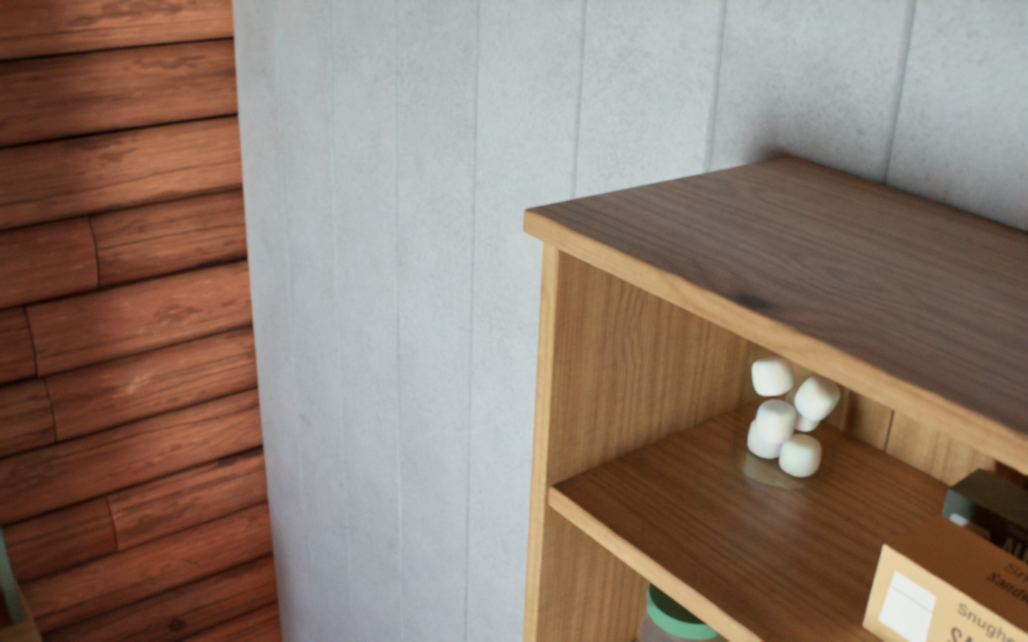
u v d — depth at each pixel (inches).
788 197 30.95
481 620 62.74
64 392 75.17
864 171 33.48
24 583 79.36
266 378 83.42
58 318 72.80
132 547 84.67
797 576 28.30
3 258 68.82
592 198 29.92
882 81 32.10
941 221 29.54
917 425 33.47
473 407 57.53
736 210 29.49
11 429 73.29
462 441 59.43
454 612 65.49
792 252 26.40
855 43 32.56
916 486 32.76
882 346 21.28
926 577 24.29
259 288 80.09
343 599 81.07
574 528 33.79
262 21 68.74
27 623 68.17
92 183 70.78
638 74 41.01
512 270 51.37
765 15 35.22
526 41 46.28
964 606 23.47
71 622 82.68
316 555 83.66
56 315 72.68
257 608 95.60
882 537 30.11
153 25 69.48
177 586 88.75
